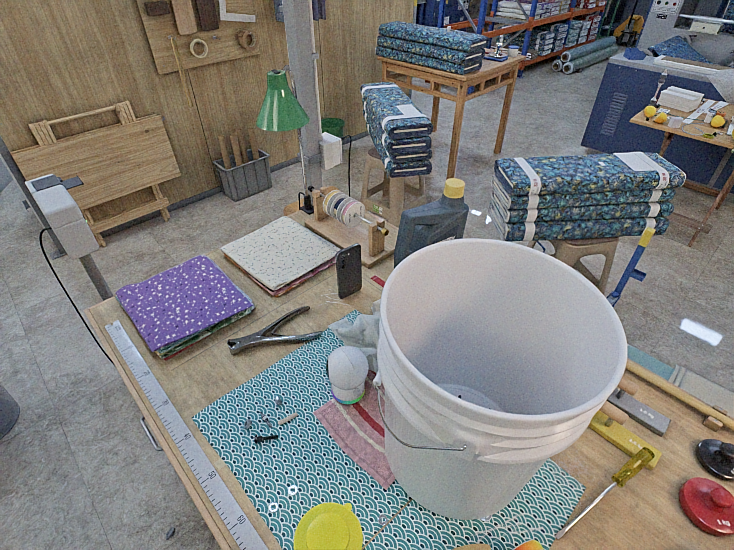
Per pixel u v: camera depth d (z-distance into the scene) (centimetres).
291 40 113.2
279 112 92.1
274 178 325.2
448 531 65.8
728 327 203.8
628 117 313.5
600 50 587.5
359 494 70.3
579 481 71.6
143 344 95.6
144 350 94.3
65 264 244.8
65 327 206.3
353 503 69.2
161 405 83.3
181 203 291.4
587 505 68.6
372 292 108.7
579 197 170.6
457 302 71.1
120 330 98.8
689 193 305.2
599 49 589.4
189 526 137.6
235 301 101.9
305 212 138.7
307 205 137.8
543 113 433.0
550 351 65.7
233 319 101.0
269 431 79.1
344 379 76.1
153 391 85.8
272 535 65.6
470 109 442.4
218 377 88.6
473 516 65.4
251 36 264.4
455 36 261.3
